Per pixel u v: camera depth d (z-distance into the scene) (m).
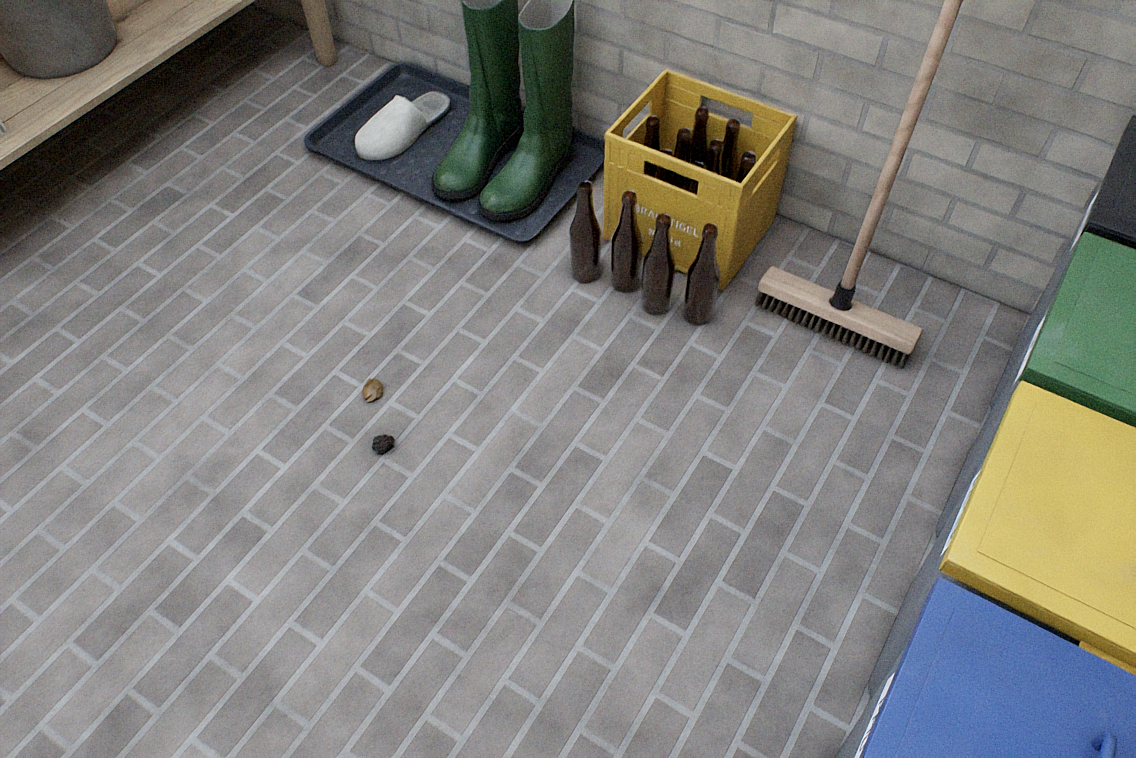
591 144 2.027
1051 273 1.647
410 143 2.036
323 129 2.056
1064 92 1.413
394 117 2.000
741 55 1.683
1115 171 1.283
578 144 2.041
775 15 1.589
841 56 1.575
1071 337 1.102
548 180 1.934
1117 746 0.820
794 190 1.835
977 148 1.556
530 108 1.833
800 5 1.550
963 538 0.945
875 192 1.502
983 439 1.319
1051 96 1.428
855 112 1.636
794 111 1.705
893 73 1.545
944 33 1.304
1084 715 0.836
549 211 1.915
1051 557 0.930
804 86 1.656
